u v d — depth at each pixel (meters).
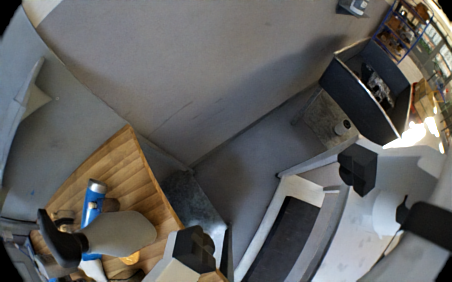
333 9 0.476
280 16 0.407
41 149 0.195
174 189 0.989
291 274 0.924
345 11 0.454
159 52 0.307
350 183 0.054
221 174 1.241
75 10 0.094
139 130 0.490
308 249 1.002
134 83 0.331
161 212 0.327
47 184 0.264
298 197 0.964
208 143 1.040
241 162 1.273
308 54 0.792
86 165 0.360
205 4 0.259
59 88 0.169
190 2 0.236
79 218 0.298
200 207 0.952
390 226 0.204
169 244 0.051
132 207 0.327
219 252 1.024
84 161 0.364
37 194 0.228
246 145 1.322
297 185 0.993
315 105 1.214
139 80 0.335
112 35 0.194
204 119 0.734
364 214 0.280
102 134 0.361
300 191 0.978
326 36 0.703
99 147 0.381
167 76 0.388
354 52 0.791
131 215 0.276
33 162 0.180
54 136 0.220
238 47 0.453
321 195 0.961
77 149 0.316
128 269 0.262
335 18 0.559
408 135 1.349
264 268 0.720
